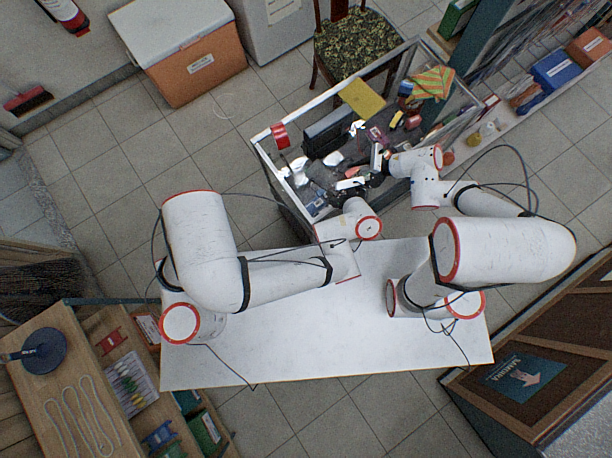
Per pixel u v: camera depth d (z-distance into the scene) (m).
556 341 1.423
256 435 1.836
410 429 1.832
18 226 2.152
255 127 2.303
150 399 1.474
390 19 2.511
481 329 1.039
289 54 2.446
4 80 1.952
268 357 1.028
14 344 1.208
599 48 1.974
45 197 2.198
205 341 1.043
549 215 2.118
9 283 1.442
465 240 0.476
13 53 1.865
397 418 1.846
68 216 2.164
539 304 1.851
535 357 1.427
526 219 0.506
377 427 1.837
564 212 2.122
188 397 1.714
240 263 0.568
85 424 1.140
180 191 2.195
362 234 0.848
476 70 1.441
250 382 1.012
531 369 1.369
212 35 2.008
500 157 2.221
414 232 2.104
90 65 2.183
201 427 1.625
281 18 2.112
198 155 2.257
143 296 2.031
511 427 1.140
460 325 1.043
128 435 1.130
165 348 1.039
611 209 2.122
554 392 1.166
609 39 2.430
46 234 2.136
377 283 1.079
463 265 0.478
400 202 2.154
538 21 1.195
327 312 1.059
